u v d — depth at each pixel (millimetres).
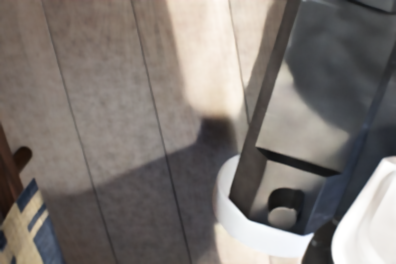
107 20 1098
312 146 912
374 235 473
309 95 876
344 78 854
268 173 923
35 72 1176
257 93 1109
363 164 936
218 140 1169
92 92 1172
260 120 913
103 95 1171
